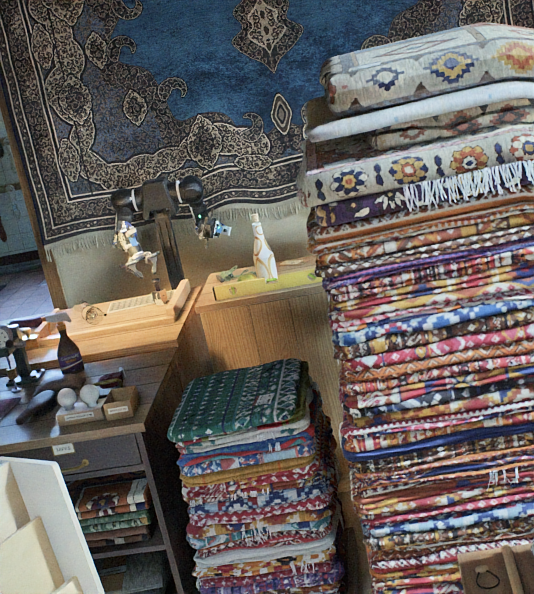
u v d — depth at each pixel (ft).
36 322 13.940
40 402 10.827
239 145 17.487
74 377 11.550
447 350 8.802
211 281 14.037
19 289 28.993
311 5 16.778
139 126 17.512
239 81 17.227
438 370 8.870
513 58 8.219
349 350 8.852
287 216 17.944
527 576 8.528
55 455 10.358
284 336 13.038
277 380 10.640
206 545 10.402
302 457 10.164
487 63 8.233
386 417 9.002
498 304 8.650
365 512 9.350
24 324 14.050
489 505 9.231
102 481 11.118
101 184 17.848
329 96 9.026
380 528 9.405
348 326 8.823
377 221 8.580
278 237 18.061
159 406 11.124
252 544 10.410
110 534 10.721
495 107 8.529
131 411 10.308
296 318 12.960
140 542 10.727
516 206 8.449
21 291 28.702
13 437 10.426
